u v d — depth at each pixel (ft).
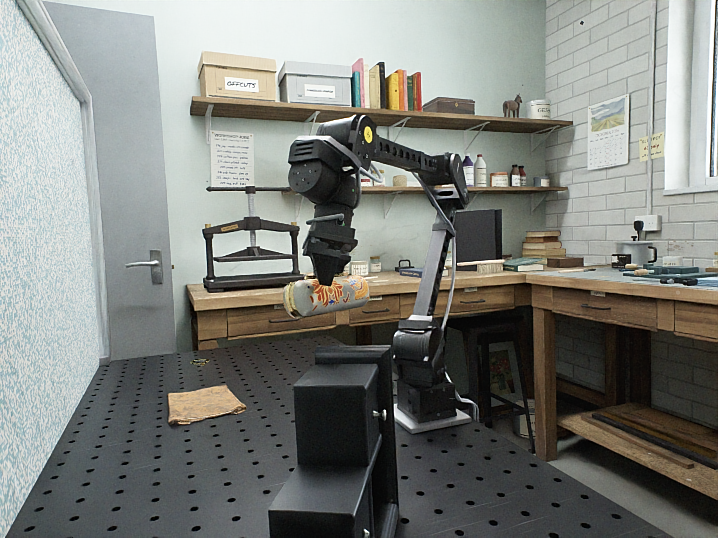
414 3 9.061
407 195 9.219
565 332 10.130
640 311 5.933
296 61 7.533
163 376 4.590
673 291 5.460
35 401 2.731
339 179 2.244
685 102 8.054
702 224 7.485
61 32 6.426
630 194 8.566
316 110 7.666
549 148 10.248
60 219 3.657
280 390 4.034
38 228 3.013
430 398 3.156
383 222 9.065
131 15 6.708
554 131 10.097
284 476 2.592
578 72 9.463
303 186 2.158
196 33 7.709
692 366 7.756
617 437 7.016
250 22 8.001
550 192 10.288
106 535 2.148
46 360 3.009
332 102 7.772
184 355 5.391
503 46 9.829
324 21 8.453
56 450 3.050
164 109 7.594
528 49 10.056
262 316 6.243
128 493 2.491
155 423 3.418
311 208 8.540
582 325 9.708
